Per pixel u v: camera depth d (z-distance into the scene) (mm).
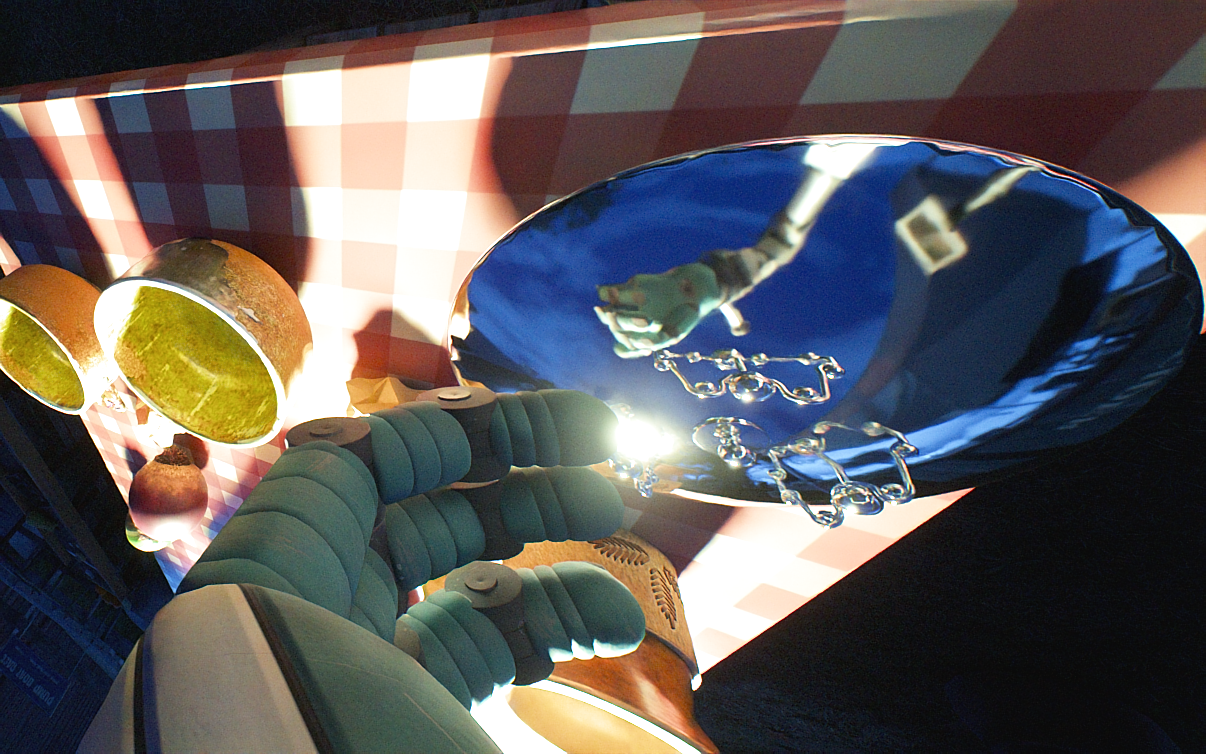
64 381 397
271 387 283
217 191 249
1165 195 108
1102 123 107
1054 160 113
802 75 125
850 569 198
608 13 151
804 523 196
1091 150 109
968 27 108
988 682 1022
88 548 2995
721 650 262
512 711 238
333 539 51
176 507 409
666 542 237
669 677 201
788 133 132
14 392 2770
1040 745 937
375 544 77
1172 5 95
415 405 81
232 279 210
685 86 137
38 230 362
